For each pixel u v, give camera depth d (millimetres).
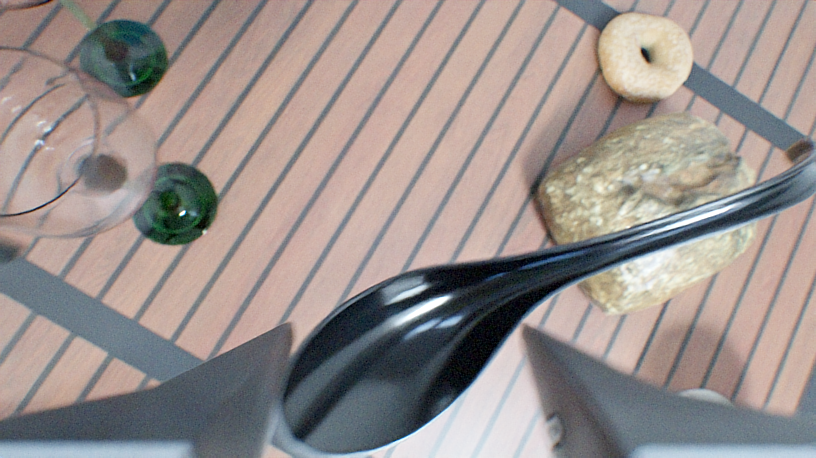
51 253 317
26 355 307
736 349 384
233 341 327
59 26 335
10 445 65
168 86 341
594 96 392
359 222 350
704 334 382
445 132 369
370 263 348
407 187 359
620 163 312
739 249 322
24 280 312
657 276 307
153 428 71
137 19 344
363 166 356
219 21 352
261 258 337
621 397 79
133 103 336
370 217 352
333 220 348
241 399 86
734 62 417
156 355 319
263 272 336
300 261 340
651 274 307
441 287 132
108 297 319
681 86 406
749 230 316
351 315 118
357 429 117
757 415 73
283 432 106
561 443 93
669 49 380
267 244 338
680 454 62
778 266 400
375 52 368
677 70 377
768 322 392
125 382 314
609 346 368
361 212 351
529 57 388
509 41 387
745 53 420
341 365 122
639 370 370
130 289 321
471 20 384
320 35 363
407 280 119
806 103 424
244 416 88
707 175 311
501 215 368
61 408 76
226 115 345
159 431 70
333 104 358
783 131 416
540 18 393
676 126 321
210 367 94
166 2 348
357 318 122
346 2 369
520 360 356
